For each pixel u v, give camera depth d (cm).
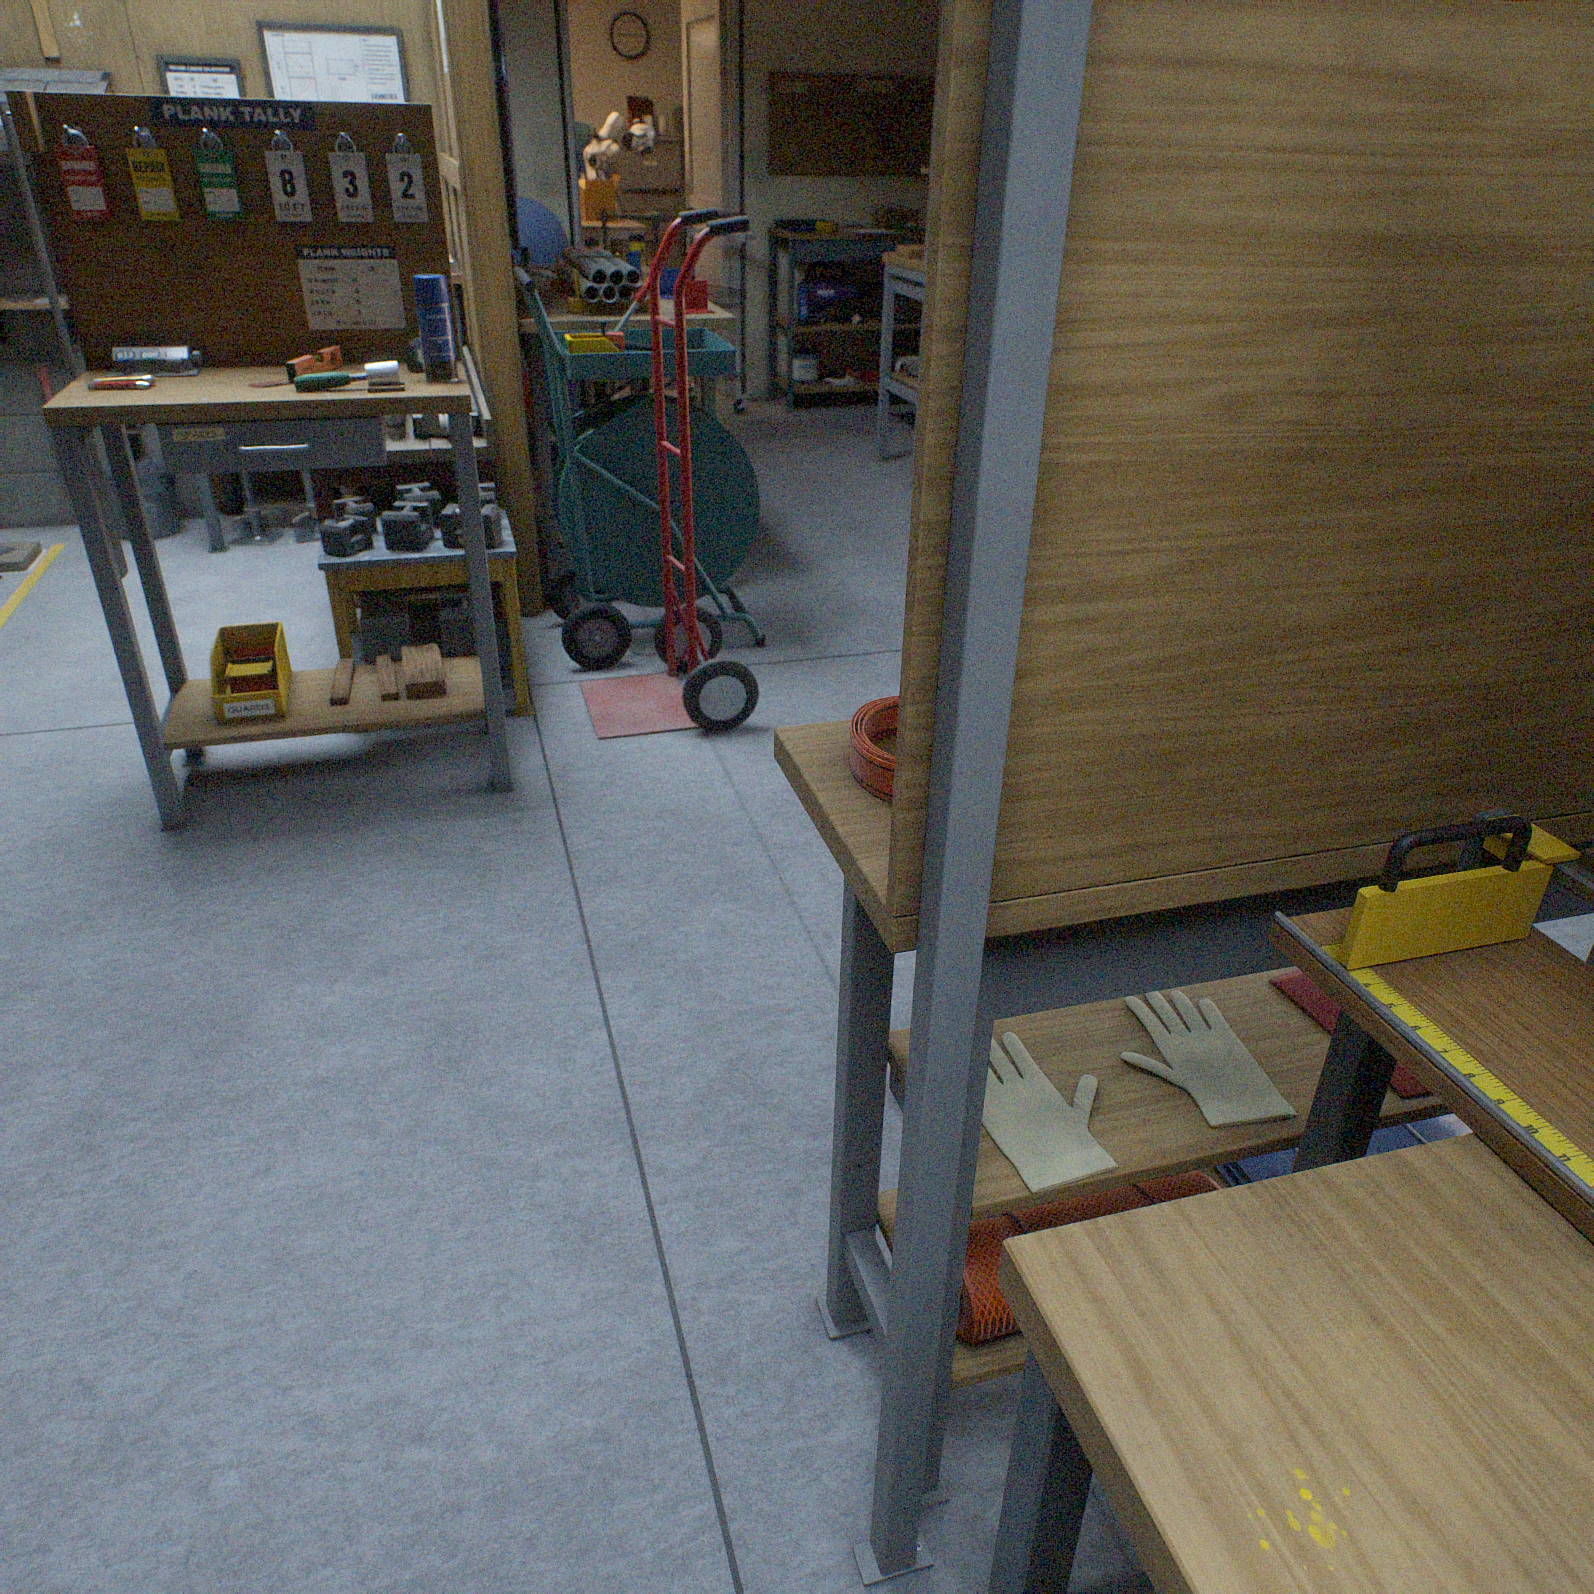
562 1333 156.9
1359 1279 69.3
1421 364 82.9
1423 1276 69.6
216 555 433.7
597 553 344.0
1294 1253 70.8
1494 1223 73.1
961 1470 141.8
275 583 408.8
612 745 306.2
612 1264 166.4
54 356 435.6
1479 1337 66.1
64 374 438.7
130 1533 134.3
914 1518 127.0
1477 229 79.3
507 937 232.9
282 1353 153.8
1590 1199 71.5
